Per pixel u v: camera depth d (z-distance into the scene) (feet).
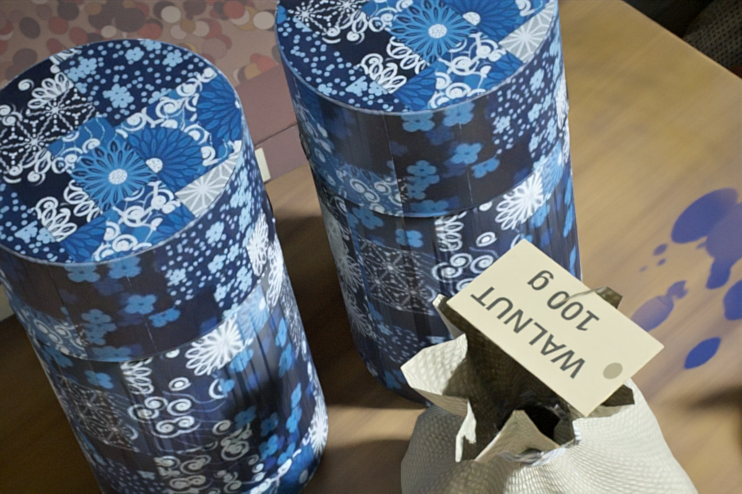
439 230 1.832
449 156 1.749
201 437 1.876
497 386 1.760
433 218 1.818
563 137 1.868
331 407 2.095
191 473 1.919
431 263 1.872
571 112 2.291
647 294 2.125
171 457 1.894
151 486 1.944
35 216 1.692
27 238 1.679
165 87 1.761
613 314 1.679
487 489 1.767
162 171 1.703
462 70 1.724
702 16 3.750
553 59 1.768
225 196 1.686
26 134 1.751
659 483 1.783
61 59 1.799
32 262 1.666
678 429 2.020
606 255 2.163
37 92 1.779
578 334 1.672
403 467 1.908
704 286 2.120
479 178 1.783
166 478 1.926
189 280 1.706
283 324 1.878
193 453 1.893
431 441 1.844
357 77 1.736
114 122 1.744
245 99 2.275
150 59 1.784
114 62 1.788
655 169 2.224
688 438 2.012
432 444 1.842
